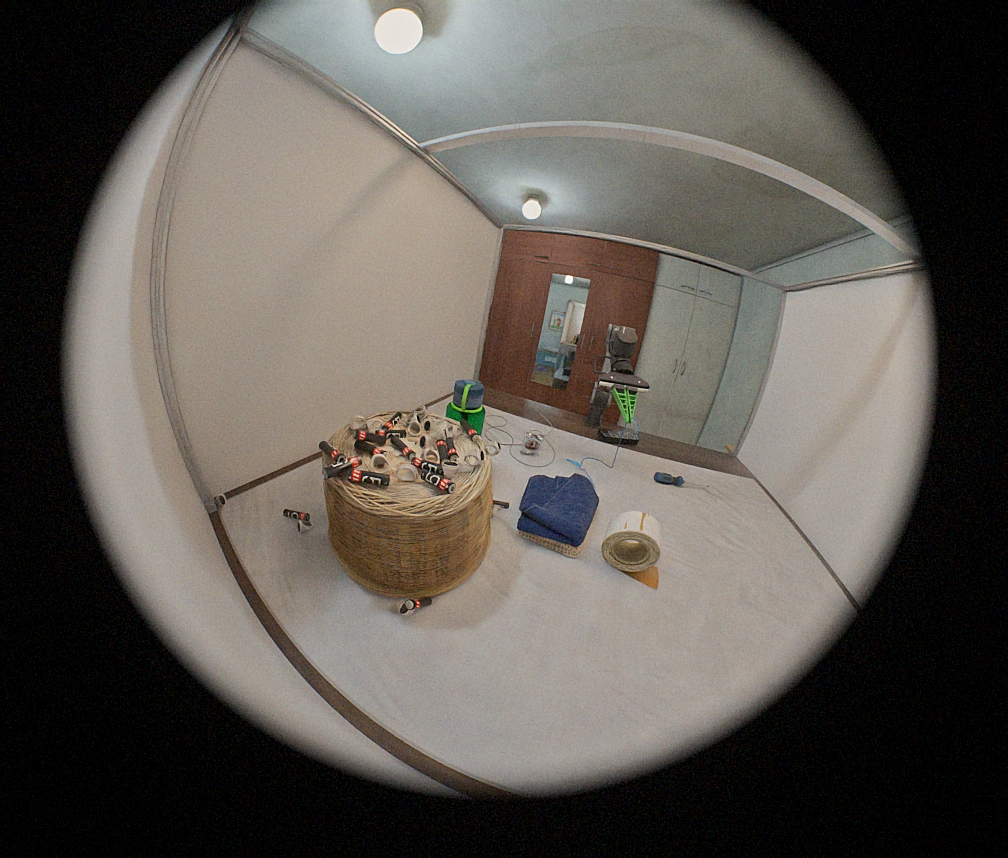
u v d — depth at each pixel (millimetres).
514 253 2624
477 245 902
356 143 327
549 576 292
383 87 610
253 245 243
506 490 497
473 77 588
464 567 271
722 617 163
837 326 310
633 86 477
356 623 163
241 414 280
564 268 2436
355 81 538
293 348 367
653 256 2044
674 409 2210
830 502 220
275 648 83
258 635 75
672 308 2092
